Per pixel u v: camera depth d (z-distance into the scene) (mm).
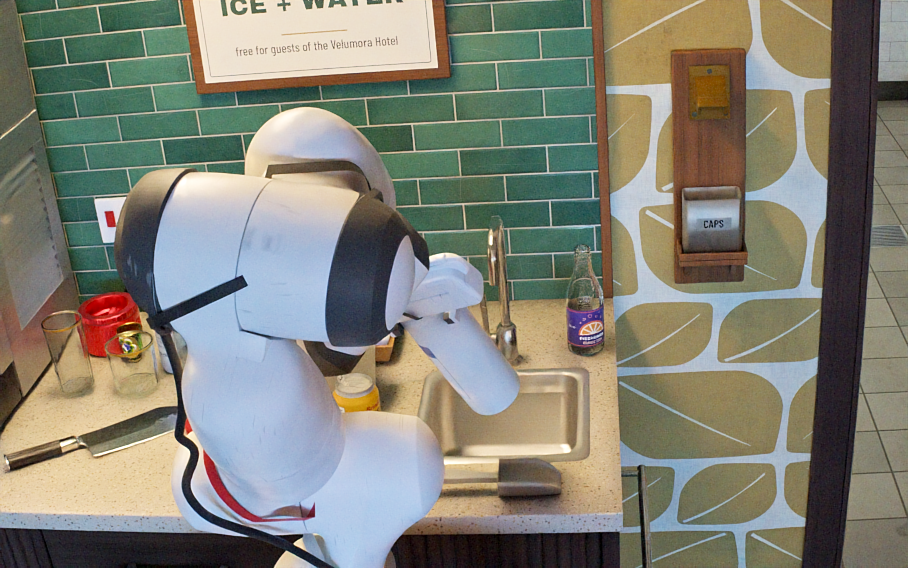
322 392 916
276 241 817
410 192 2121
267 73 2035
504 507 1641
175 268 833
